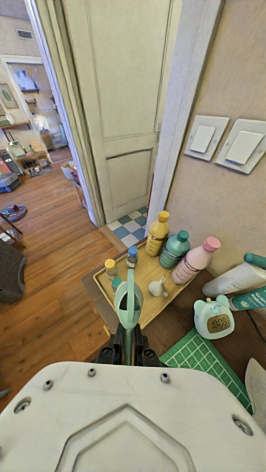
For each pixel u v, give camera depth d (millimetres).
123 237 1559
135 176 1406
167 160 348
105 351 82
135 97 826
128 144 1058
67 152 4554
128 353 101
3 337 898
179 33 180
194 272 303
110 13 498
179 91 229
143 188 1640
